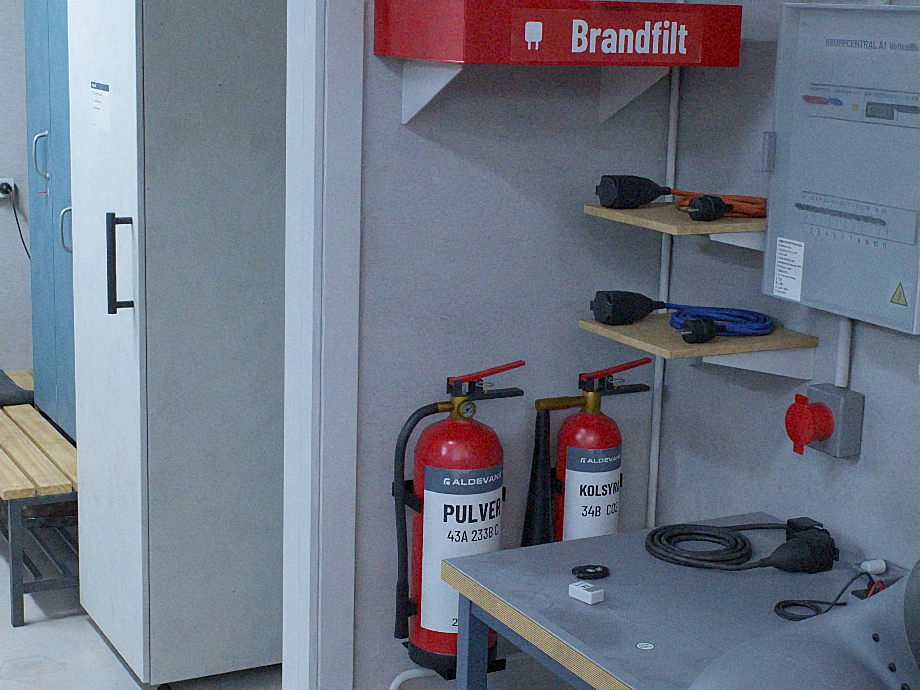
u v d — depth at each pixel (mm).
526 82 2720
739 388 2768
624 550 2511
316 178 2575
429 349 2734
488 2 2310
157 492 3918
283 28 3836
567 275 2835
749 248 2716
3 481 4434
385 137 2618
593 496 2804
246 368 3964
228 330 3922
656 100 2850
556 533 2854
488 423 2819
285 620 2828
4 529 4870
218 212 3850
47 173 4883
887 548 2471
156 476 3909
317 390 2650
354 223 2609
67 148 4664
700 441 2879
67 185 4694
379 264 2658
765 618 2248
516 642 2315
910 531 2424
